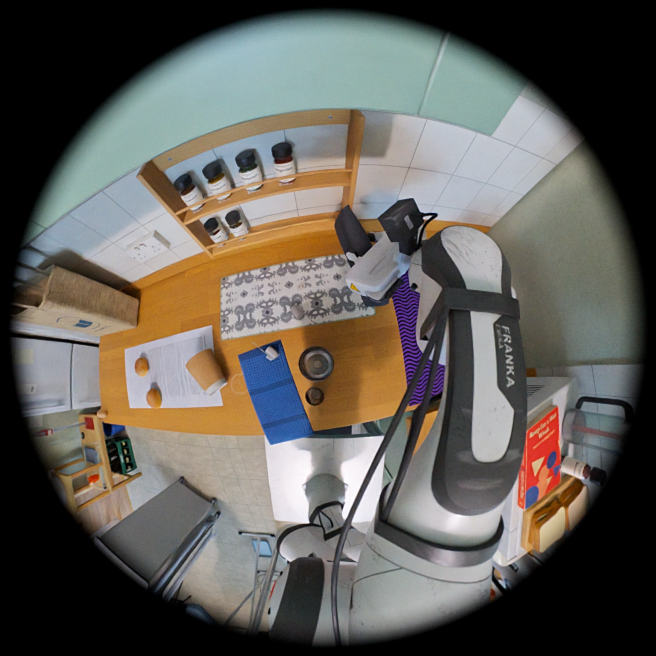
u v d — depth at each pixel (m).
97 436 0.888
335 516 0.397
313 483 0.602
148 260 0.493
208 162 0.273
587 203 0.221
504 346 0.096
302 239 0.648
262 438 1.348
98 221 0.256
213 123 0.054
